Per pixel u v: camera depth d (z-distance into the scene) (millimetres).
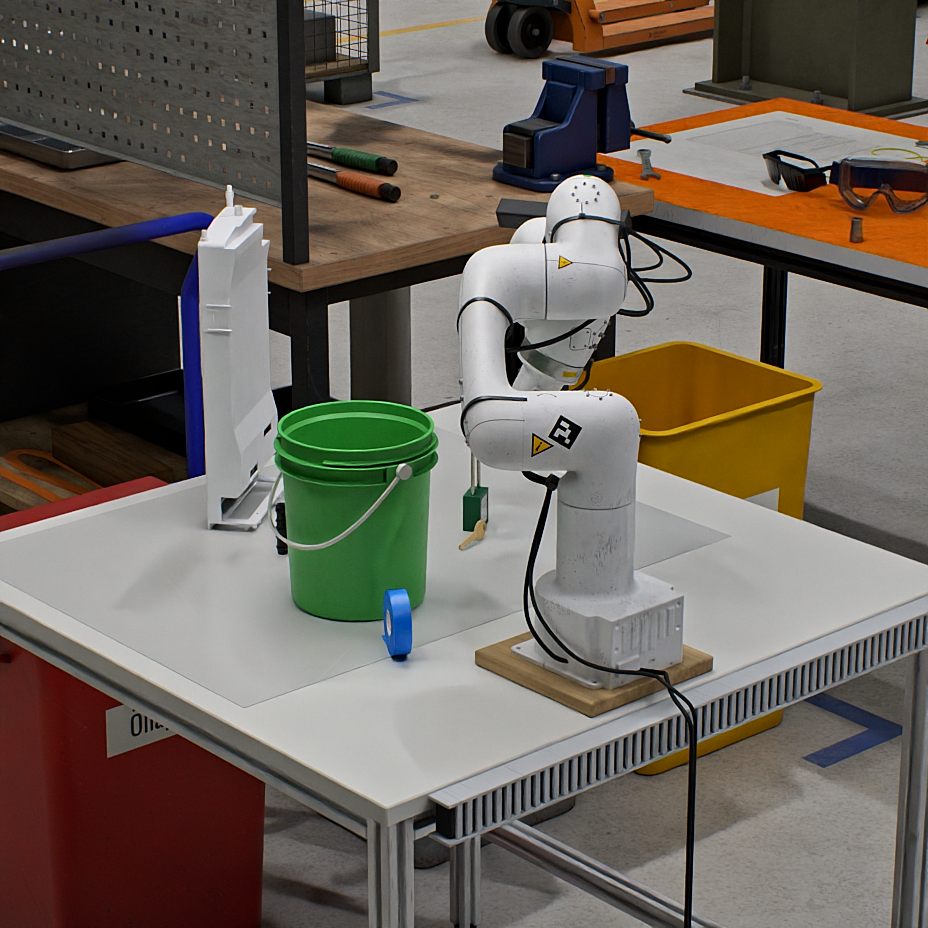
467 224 4225
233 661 2770
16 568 3018
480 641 2818
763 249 4486
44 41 4448
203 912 3719
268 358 3206
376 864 2510
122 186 4475
